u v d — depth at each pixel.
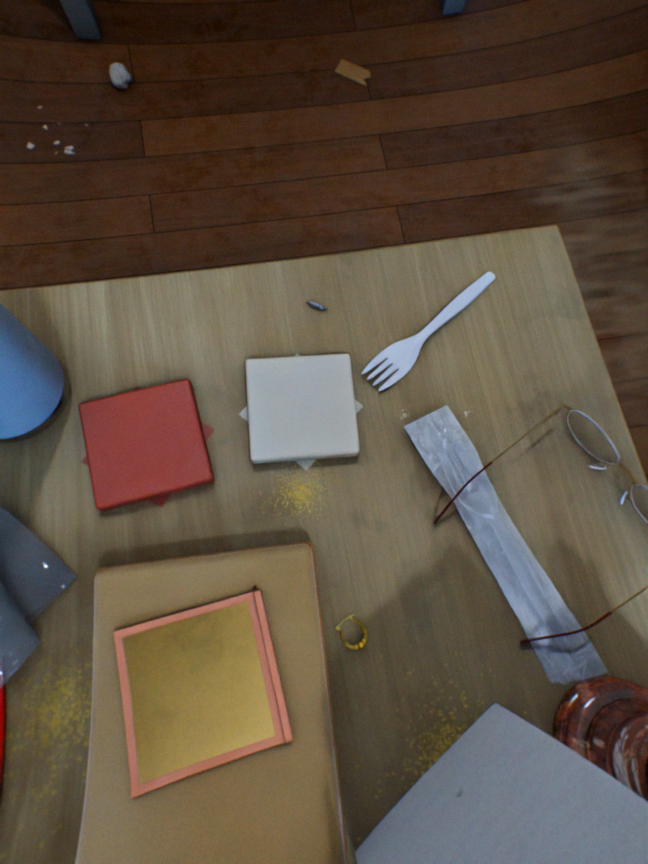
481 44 1.584
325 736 0.337
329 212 1.406
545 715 0.372
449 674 0.376
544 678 0.379
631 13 1.616
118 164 1.412
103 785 0.325
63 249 1.334
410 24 1.592
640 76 1.567
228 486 0.405
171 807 0.323
